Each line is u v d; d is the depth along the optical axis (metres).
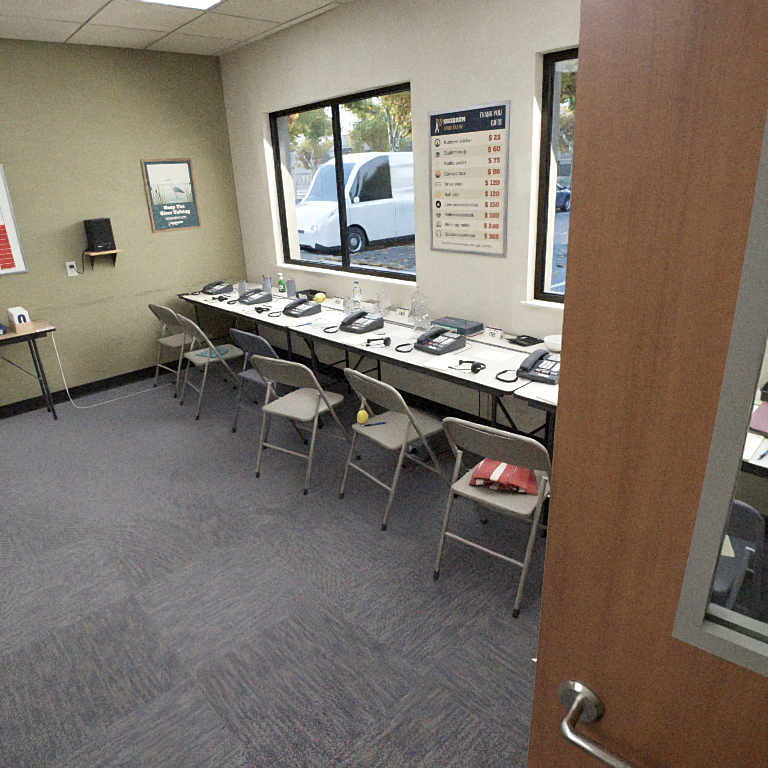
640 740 0.684
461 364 2.789
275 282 5.148
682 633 0.598
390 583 2.370
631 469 0.584
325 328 3.563
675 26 0.438
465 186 3.244
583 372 0.586
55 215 4.232
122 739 1.718
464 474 2.457
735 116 0.431
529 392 2.418
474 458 3.379
